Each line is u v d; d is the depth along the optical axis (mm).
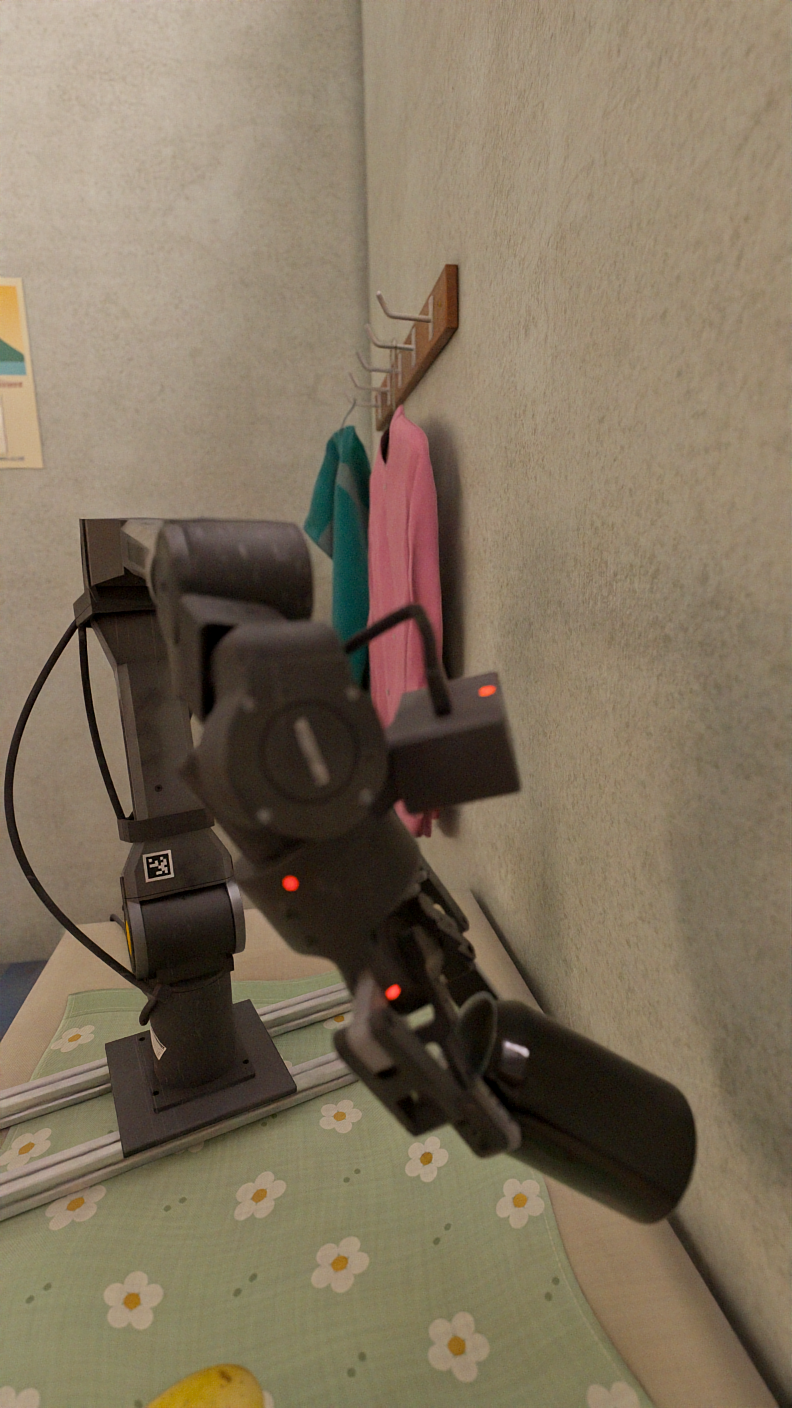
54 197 1506
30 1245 439
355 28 1530
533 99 608
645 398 449
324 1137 517
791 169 318
